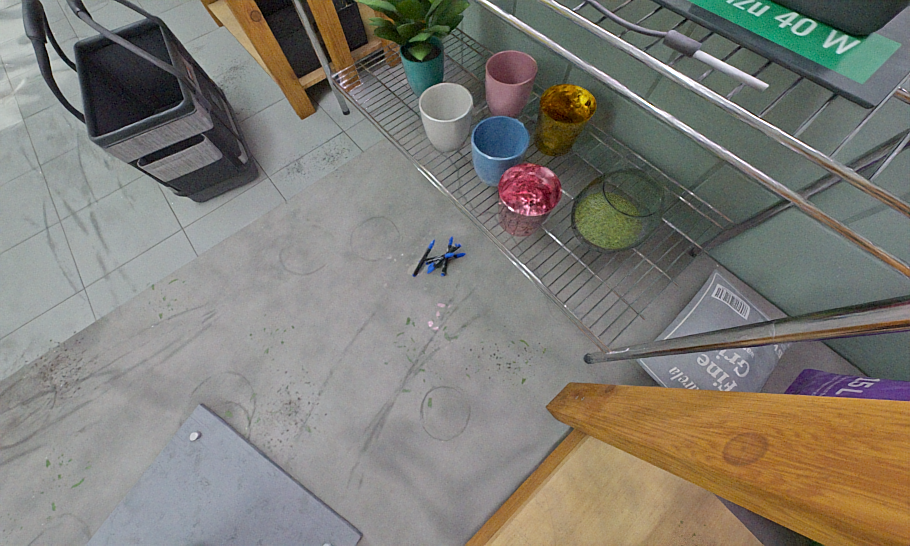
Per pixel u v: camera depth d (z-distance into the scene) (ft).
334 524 1.896
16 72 3.792
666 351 1.340
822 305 2.069
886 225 1.583
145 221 2.868
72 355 2.409
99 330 2.478
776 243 2.050
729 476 0.660
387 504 1.959
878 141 1.425
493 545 1.398
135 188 3.023
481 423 2.114
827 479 0.514
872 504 0.447
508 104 2.357
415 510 1.942
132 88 2.846
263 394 2.242
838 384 1.824
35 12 1.869
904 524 0.407
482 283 2.503
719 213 2.155
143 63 2.747
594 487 1.466
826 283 1.966
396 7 1.940
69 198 3.006
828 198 1.694
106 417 2.224
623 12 1.904
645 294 2.415
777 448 0.625
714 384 1.882
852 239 0.610
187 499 1.976
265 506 1.945
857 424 0.550
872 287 1.791
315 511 1.925
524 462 2.017
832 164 0.566
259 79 3.565
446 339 2.342
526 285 2.481
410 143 3.103
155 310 2.525
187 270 2.654
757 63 1.578
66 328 2.497
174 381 2.302
